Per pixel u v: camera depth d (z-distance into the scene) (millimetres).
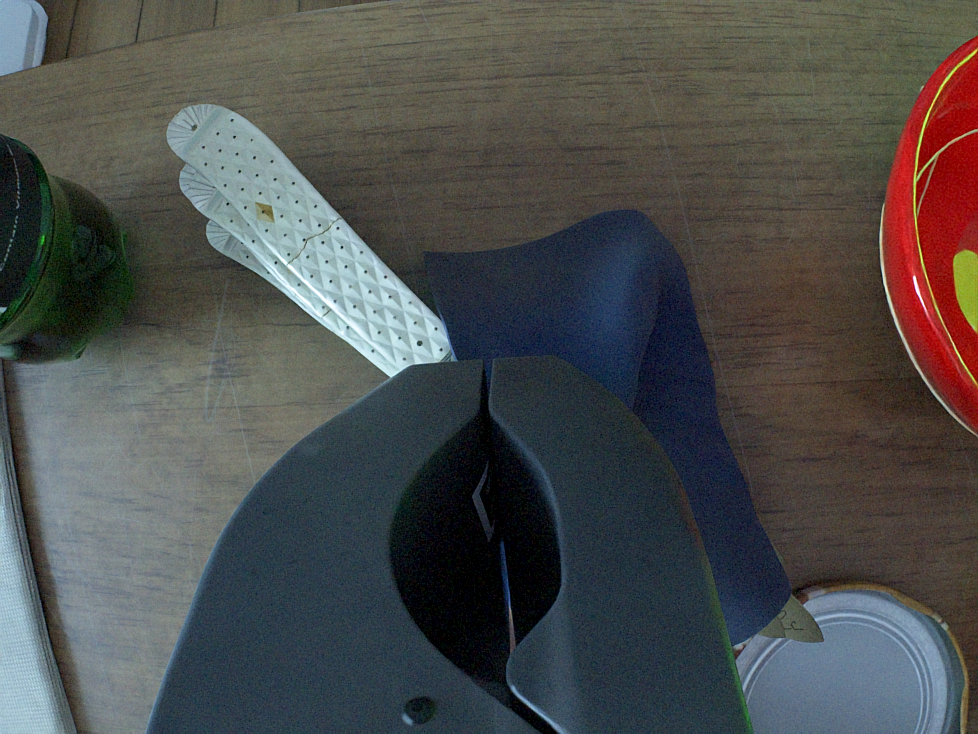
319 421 232
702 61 236
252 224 188
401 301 182
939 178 197
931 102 152
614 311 190
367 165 242
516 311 198
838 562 213
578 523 92
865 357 220
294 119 246
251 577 88
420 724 70
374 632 80
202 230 244
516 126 239
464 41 244
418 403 126
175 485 234
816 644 210
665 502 94
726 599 167
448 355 179
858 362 220
